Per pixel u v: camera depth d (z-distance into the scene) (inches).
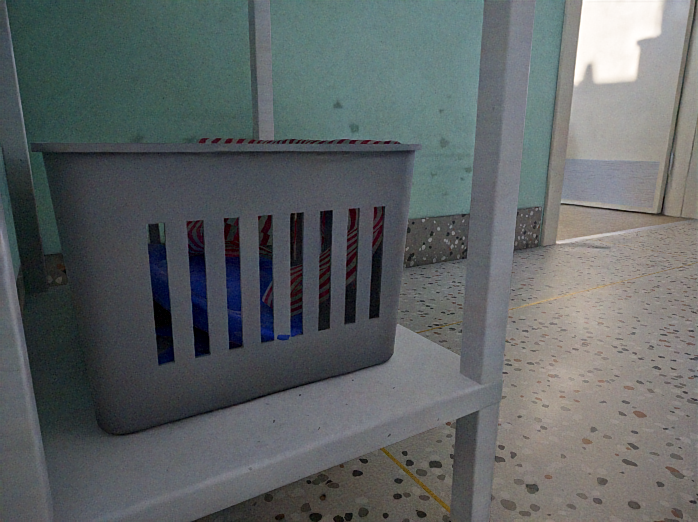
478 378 12.99
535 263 48.89
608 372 25.60
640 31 80.58
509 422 20.97
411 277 43.60
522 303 36.62
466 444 13.72
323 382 13.03
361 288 12.81
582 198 92.75
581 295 38.61
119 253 9.45
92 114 30.88
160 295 13.17
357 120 41.04
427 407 11.97
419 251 47.33
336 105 39.72
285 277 11.52
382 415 11.46
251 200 10.58
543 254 52.89
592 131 89.50
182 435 10.65
